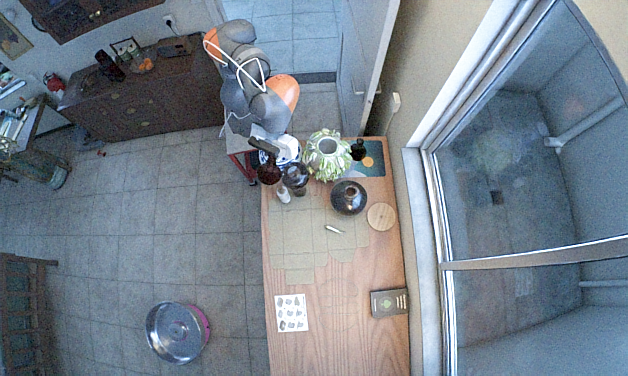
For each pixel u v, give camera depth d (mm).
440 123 1035
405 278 1411
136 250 2152
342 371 1260
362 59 1307
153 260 2133
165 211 2251
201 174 2344
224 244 2183
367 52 1224
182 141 2434
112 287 2050
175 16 1554
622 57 199
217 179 2331
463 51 655
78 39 1417
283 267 1403
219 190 2305
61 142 2472
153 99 1861
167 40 1549
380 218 1459
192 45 1717
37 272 1759
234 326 2007
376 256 1422
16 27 969
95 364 1823
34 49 1271
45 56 1404
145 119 2108
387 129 1603
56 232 2170
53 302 1959
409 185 1253
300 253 1423
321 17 2882
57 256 2100
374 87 1256
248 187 2312
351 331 1319
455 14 642
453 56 717
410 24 997
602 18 208
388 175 1541
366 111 1471
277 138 976
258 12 2924
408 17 1002
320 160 1269
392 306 1297
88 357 1835
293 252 1424
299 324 1327
